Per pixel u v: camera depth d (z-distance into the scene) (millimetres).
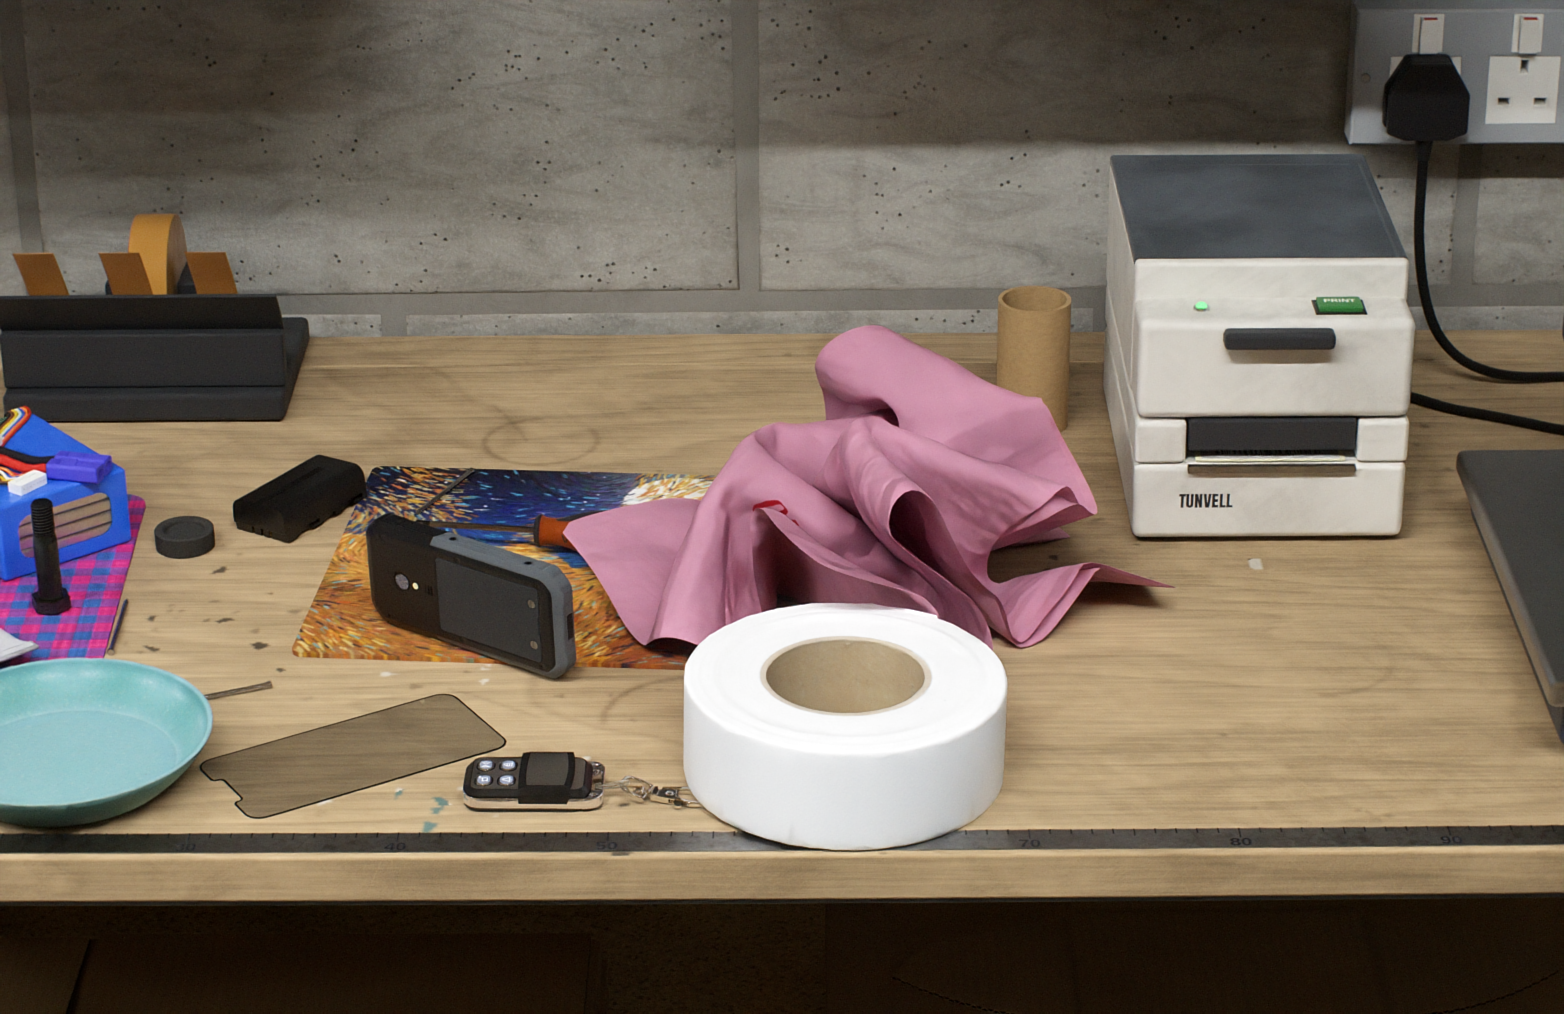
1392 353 1962
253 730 1828
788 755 1697
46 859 1716
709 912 2444
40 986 2262
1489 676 1869
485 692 1863
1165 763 1789
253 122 2244
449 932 2423
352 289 2290
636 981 2367
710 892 1721
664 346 2279
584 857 1714
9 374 2172
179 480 2103
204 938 2313
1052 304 2150
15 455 2005
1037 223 2270
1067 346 2135
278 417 2173
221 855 1716
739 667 1767
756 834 1723
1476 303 2293
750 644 1789
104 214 2269
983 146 2248
